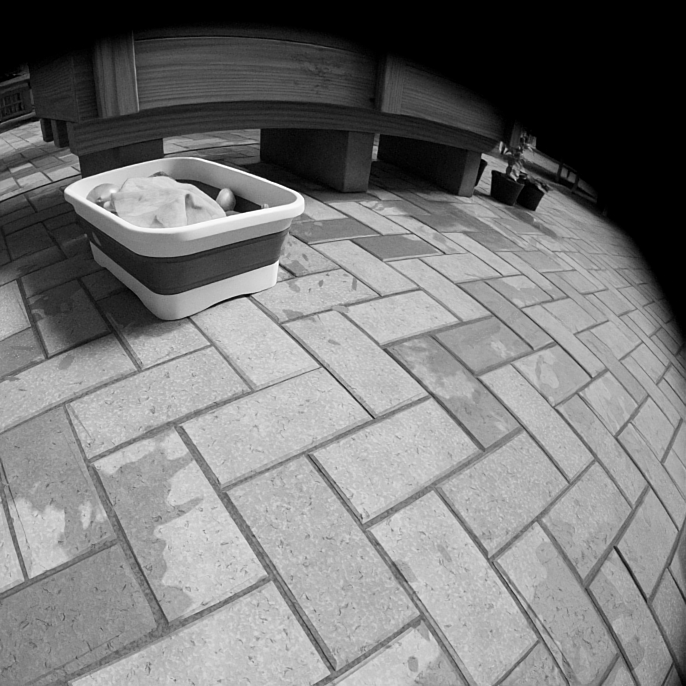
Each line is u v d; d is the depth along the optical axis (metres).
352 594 0.412
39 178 1.201
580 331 0.691
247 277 0.622
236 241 0.528
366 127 0.773
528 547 0.430
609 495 0.466
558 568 0.415
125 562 0.433
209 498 0.467
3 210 1.019
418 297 0.677
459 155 0.968
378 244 0.788
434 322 0.639
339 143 0.847
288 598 0.415
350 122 0.750
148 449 0.501
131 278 0.623
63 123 0.647
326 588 0.416
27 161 1.459
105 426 0.520
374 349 0.591
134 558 0.437
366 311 0.644
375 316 0.638
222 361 0.574
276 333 0.606
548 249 0.955
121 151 0.656
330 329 0.613
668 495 0.465
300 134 0.936
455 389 0.555
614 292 0.873
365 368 0.569
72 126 0.550
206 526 0.451
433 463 0.489
